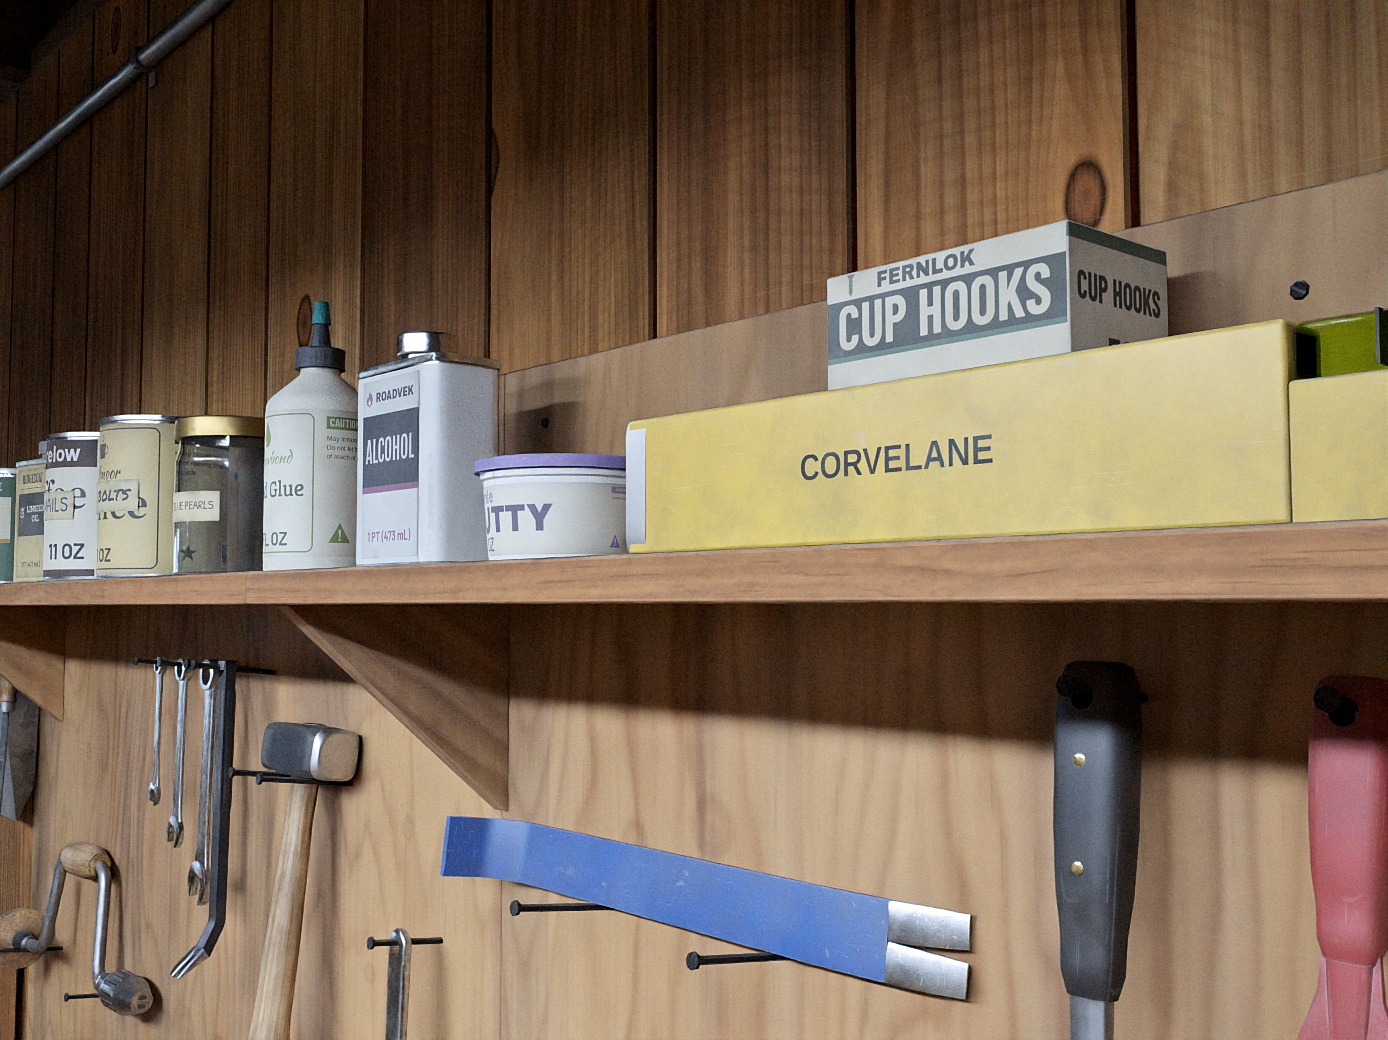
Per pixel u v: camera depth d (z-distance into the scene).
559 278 0.921
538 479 0.676
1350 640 0.502
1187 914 0.545
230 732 1.154
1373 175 0.502
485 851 0.884
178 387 1.435
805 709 0.708
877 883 0.666
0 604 1.194
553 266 0.926
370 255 1.125
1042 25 0.635
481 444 0.799
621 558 0.536
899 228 0.696
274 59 1.284
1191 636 0.548
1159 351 0.381
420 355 0.790
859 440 0.462
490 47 1.003
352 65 1.163
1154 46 0.591
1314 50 0.539
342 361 0.938
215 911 1.139
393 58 1.108
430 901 0.979
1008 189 0.646
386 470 0.813
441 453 0.781
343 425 0.912
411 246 1.074
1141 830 0.562
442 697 0.880
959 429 0.431
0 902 1.845
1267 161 0.551
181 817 1.240
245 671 1.172
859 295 0.568
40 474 1.343
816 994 0.694
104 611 1.527
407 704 0.863
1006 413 0.418
